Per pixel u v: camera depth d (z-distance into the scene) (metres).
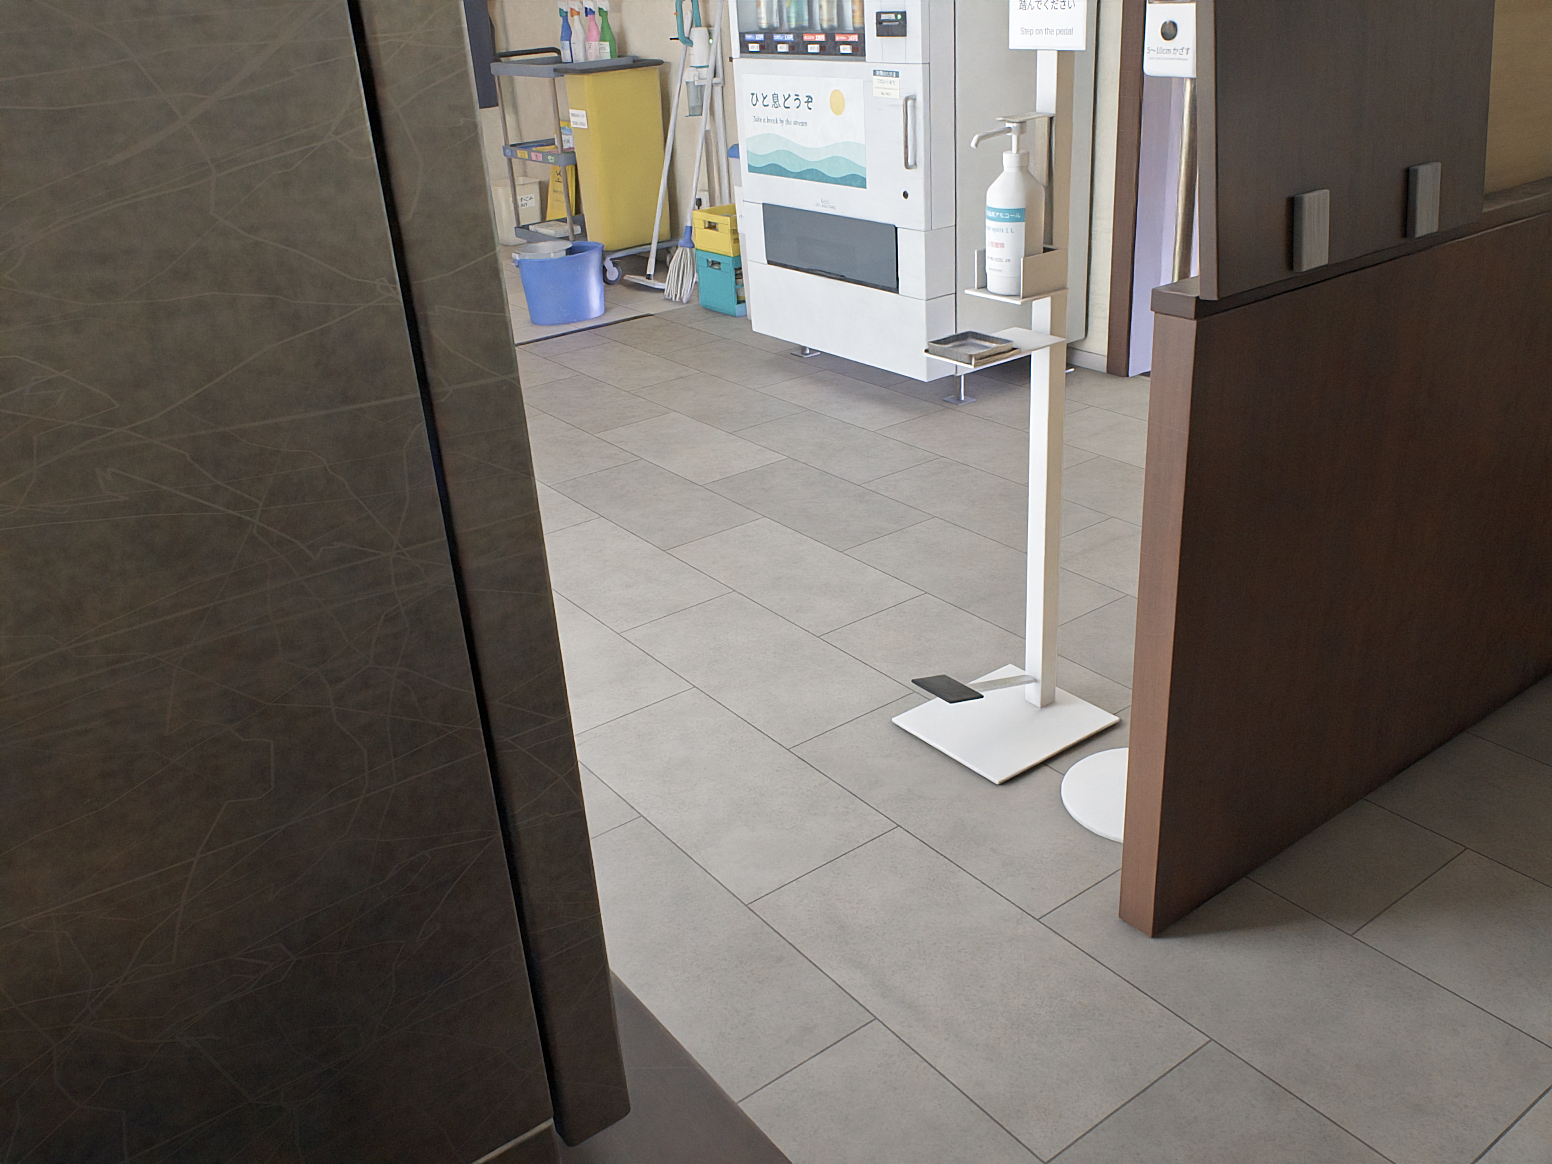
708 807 2.194
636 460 3.753
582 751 2.376
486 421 0.241
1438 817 2.046
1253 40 1.381
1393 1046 1.638
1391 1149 1.502
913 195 3.682
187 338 0.205
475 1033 0.283
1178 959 1.801
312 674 0.235
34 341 0.193
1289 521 1.712
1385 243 1.600
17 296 0.190
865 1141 1.559
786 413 4.050
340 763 0.244
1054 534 2.251
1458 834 2.005
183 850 0.231
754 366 4.537
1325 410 1.680
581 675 2.631
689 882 2.019
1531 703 2.320
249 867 0.240
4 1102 0.226
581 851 0.286
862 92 3.724
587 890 0.290
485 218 0.229
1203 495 1.580
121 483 0.206
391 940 0.263
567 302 5.212
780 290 4.333
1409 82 1.557
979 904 1.930
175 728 0.223
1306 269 1.497
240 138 0.201
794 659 2.635
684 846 2.101
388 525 0.235
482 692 0.261
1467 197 1.684
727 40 5.317
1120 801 2.105
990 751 2.267
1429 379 1.811
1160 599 1.636
